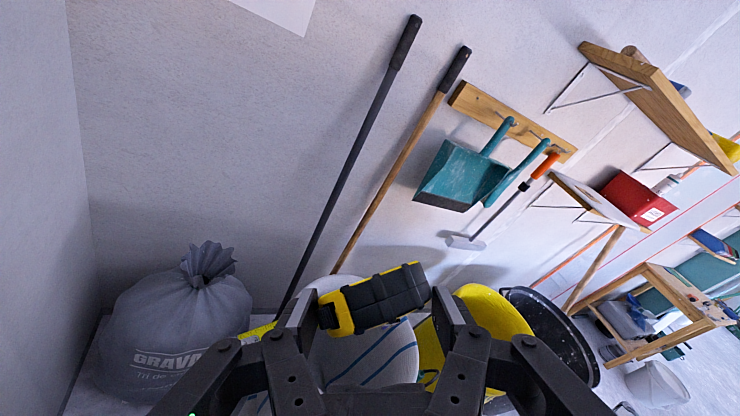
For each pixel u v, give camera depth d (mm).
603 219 1543
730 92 1069
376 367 915
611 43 787
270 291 1200
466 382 83
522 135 904
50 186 531
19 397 564
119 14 491
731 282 2689
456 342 107
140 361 728
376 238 1133
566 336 1477
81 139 612
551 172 1111
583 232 1591
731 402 3016
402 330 842
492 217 1149
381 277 132
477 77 754
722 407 2831
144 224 805
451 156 841
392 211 1044
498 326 1204
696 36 845
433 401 77
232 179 778
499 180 904
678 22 795
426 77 718
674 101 697
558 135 990
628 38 789
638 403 2201
